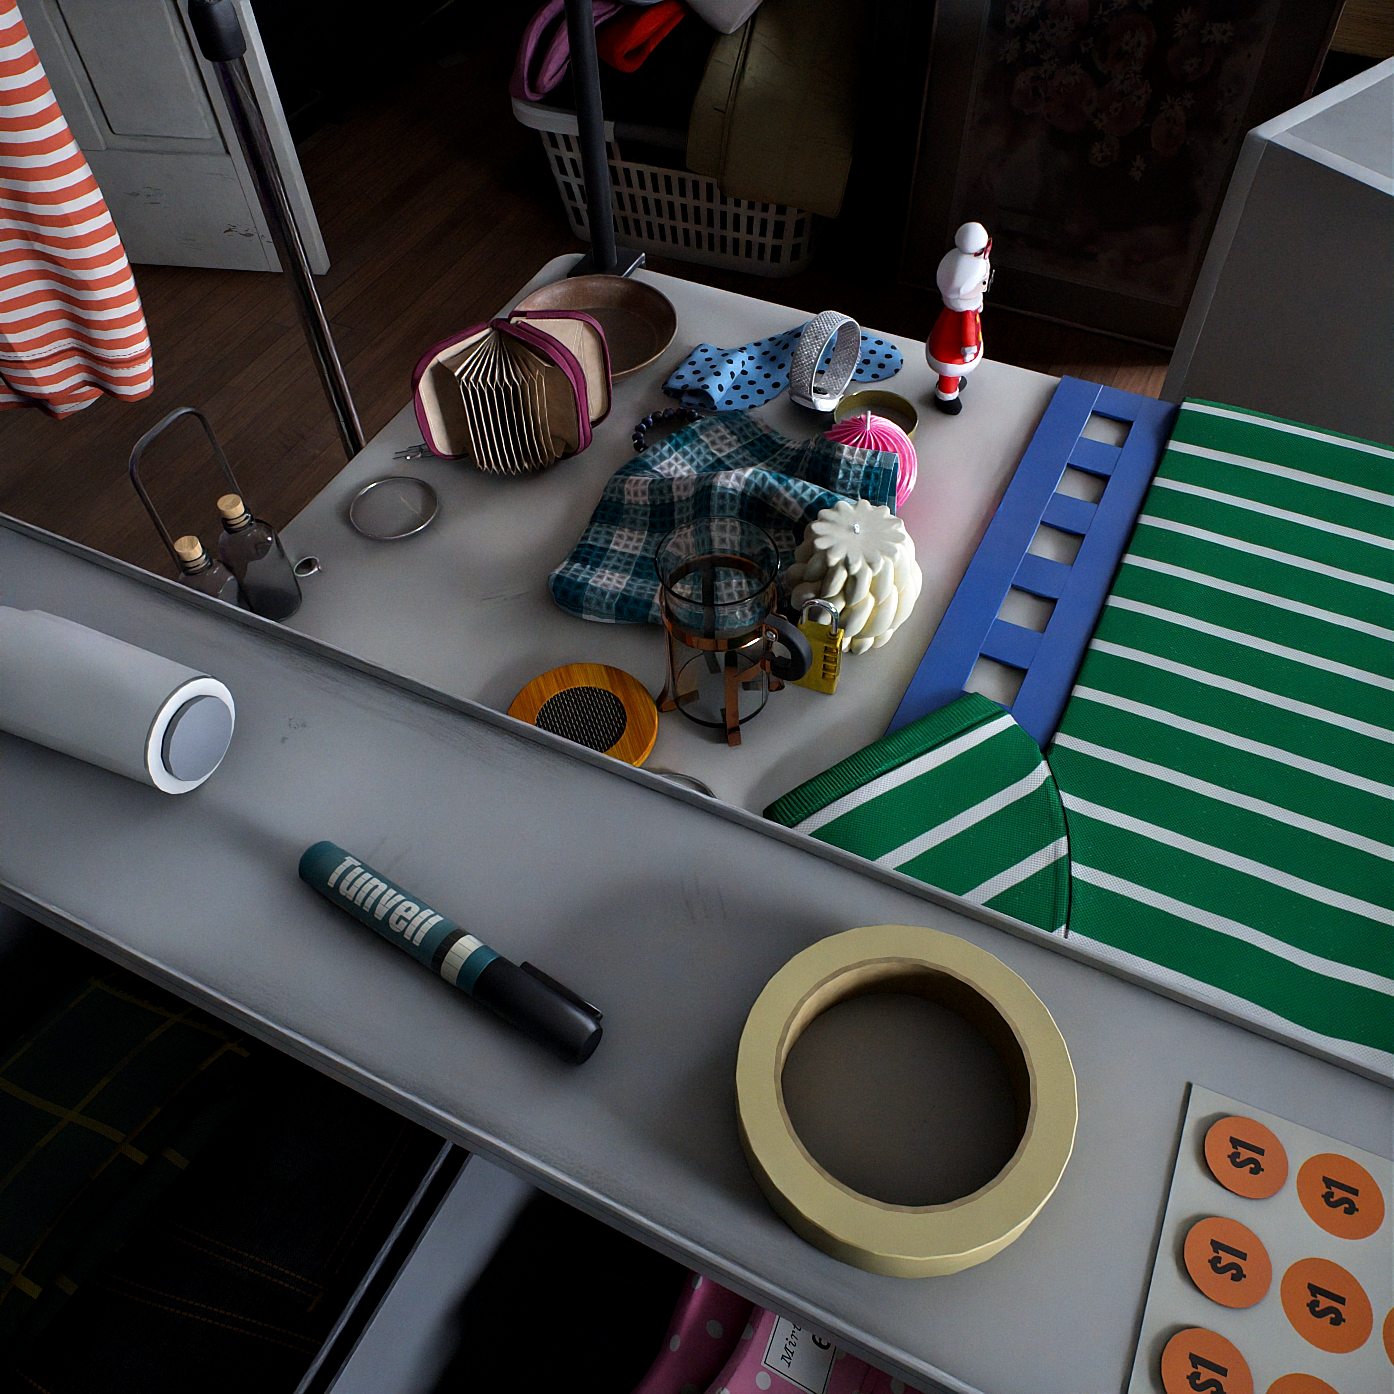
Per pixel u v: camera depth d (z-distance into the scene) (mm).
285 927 429
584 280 1065
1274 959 665
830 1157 375
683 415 971
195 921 432
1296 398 1302
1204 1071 388
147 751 434
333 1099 718
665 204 2324
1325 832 713
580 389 884
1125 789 736
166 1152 659
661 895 433
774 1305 355
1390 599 825
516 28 3111
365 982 416
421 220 2555
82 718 439
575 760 471
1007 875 702
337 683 498
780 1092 364
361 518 919
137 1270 653
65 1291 613
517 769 469
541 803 459
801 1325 358
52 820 460
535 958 419
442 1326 583
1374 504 881
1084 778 742
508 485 937
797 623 771
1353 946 668
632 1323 645
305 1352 656
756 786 758
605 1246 668
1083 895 692
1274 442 917
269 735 483
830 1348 568
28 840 455
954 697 789
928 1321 346
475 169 2678
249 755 477
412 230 2532
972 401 984
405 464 956
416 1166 724
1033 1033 373
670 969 415
